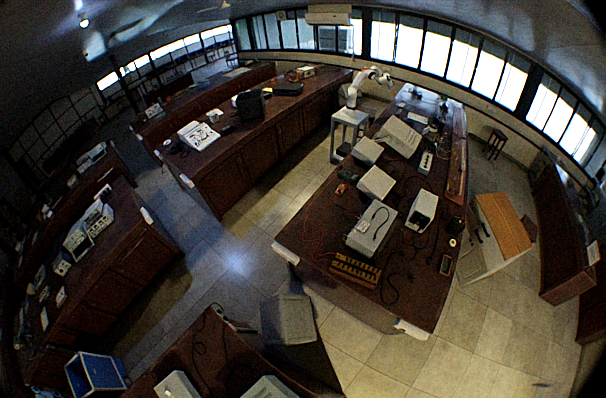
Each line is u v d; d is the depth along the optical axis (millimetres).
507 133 2535
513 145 2537
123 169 2923
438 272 1050
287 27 5426
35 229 1716
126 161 4077
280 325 1042
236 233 2464
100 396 642
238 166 2424
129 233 1528
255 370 828
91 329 1230
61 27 523
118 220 1640
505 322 1116
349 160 1821
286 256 1332
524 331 888
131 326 1643
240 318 1782
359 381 1246
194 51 9036
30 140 3575
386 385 1159
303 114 3020
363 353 1430
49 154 4831
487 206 1393
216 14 4101
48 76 1325
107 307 1436
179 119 3492
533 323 870
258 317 1782
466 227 1645
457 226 1125
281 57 5345
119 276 1532
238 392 733
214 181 2207
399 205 1442
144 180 3423
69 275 1190
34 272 1435
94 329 1271
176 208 2839
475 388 770
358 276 1068
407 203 1443
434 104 2550
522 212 1951
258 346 1243
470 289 1559
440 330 1384
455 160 1630
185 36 8171
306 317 1174
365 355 1412
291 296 1204
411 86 3046
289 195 2776
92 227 1448
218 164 2165
